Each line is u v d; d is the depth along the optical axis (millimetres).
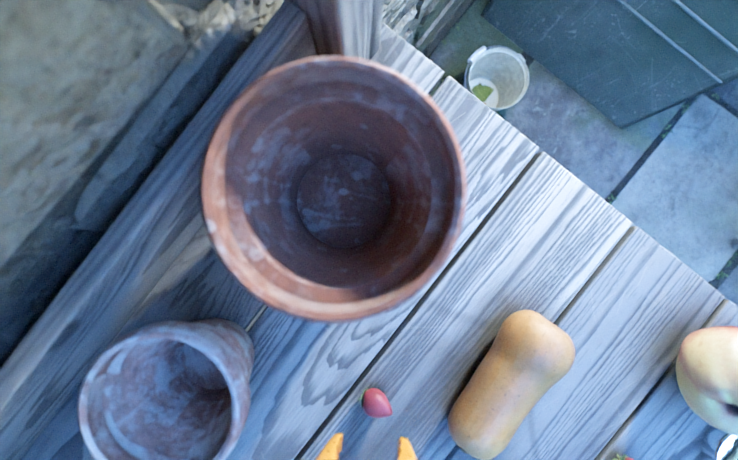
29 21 130
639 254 316
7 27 126
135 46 177
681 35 803
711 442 313
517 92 1030
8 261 216
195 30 220
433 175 214
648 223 1170
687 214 1170
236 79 221
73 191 223
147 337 223
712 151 1166
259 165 230
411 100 196
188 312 314
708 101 1162
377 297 207
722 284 1178
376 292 213
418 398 318
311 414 318
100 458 225
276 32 220
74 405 316
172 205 239
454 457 320
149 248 253
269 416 317
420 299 330
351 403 318
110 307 263
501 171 314
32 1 127
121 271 240
